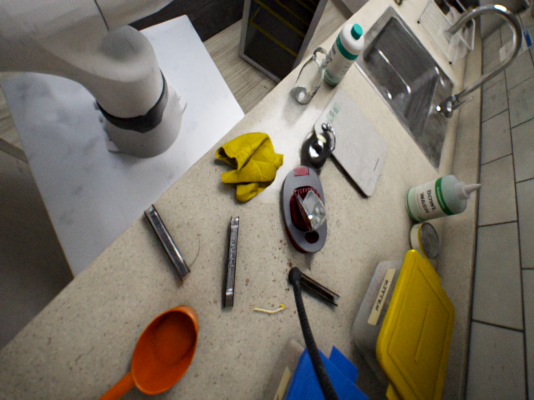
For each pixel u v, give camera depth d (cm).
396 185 60.1
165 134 45.3
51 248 50.2
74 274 33.7
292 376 27.4
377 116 67.9
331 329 38.8
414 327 33.8
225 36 163.6
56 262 49.0
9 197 46.7
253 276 37.0
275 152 48.2
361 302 43.2
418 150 70.4
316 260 42.7
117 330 27.1
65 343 24.5
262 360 32.8
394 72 112.9
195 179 39.0
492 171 59.8
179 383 27.8
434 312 36.5
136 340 27.6
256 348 33.1
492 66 94.8
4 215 42.3
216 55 153.7
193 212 36.8
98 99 30.4
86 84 26.1
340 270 44.0
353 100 65.9
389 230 53.1
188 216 36.2
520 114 63.4
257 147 44.2
